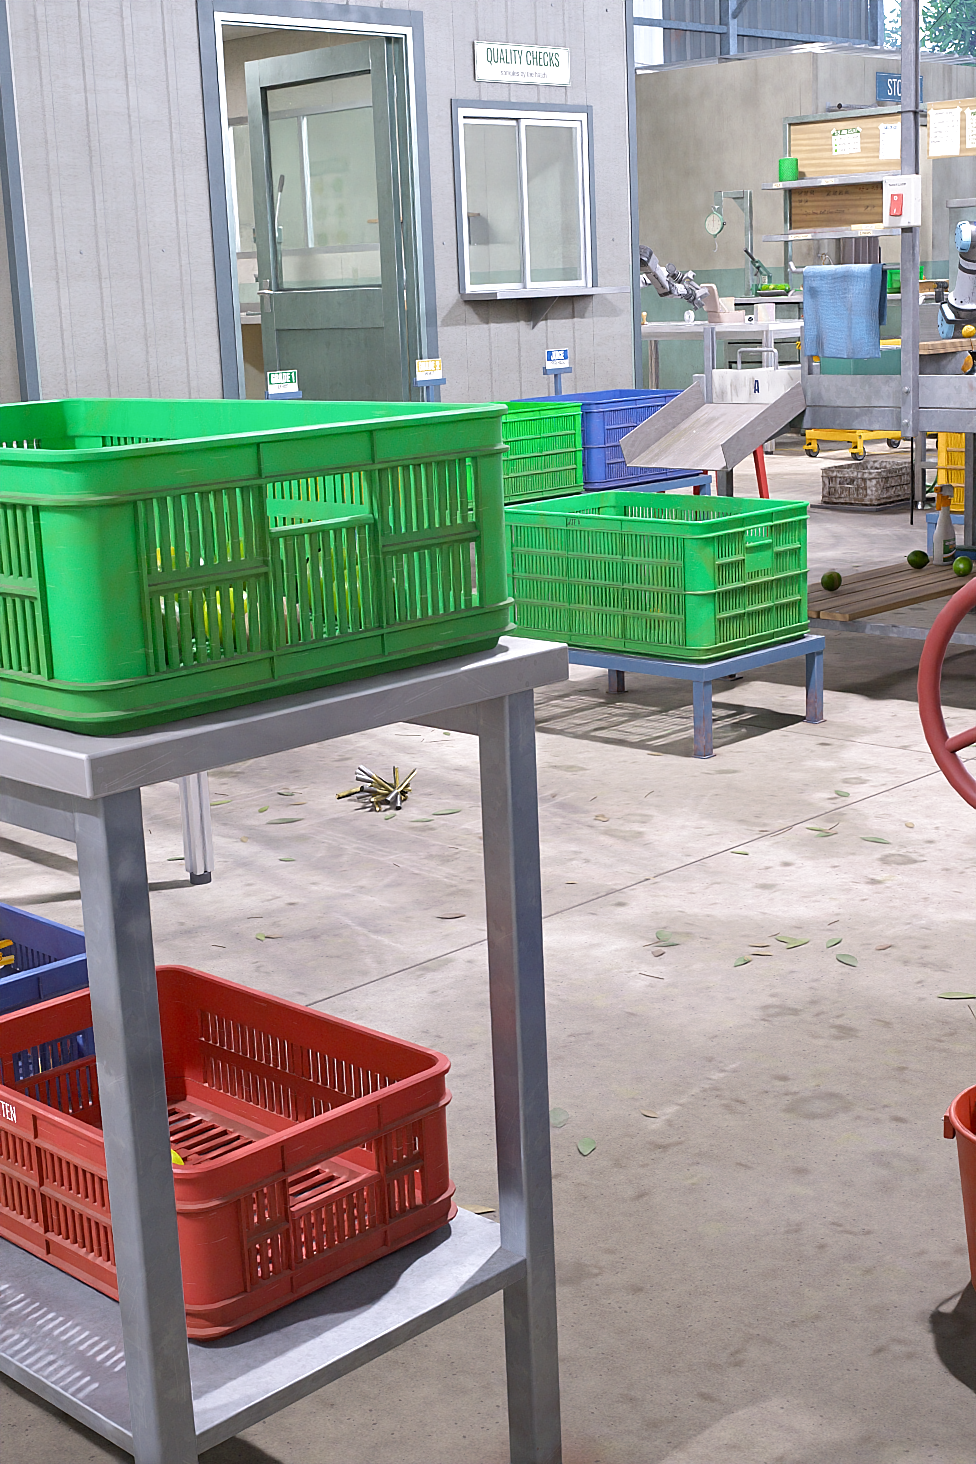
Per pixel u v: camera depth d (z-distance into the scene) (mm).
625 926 3197
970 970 2929
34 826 1367
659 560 4286
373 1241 1656
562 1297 2038
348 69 8598
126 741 1296
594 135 9287
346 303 8894
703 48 16703
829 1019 2763
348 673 1458
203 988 1938
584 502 4808
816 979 2921
